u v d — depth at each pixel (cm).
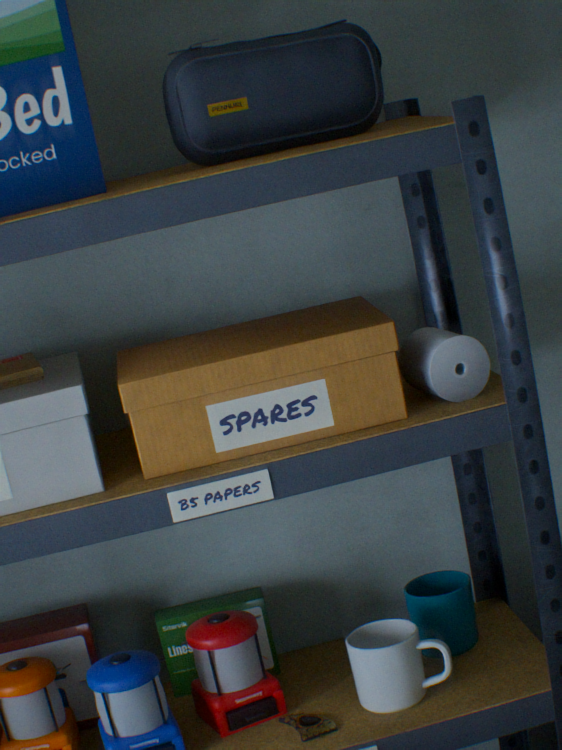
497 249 133.7
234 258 161.5
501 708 143.0
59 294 159.3
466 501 168.7
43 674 147.5
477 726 143.0
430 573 162.6
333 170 130.2
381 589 171.5
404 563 171.3
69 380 136.3
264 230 161.4
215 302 162.1
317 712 150.6
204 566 167.7
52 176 134.3
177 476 135.9
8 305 158.7
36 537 132.5
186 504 133.8
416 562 171.5
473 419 136.7
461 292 166.1
